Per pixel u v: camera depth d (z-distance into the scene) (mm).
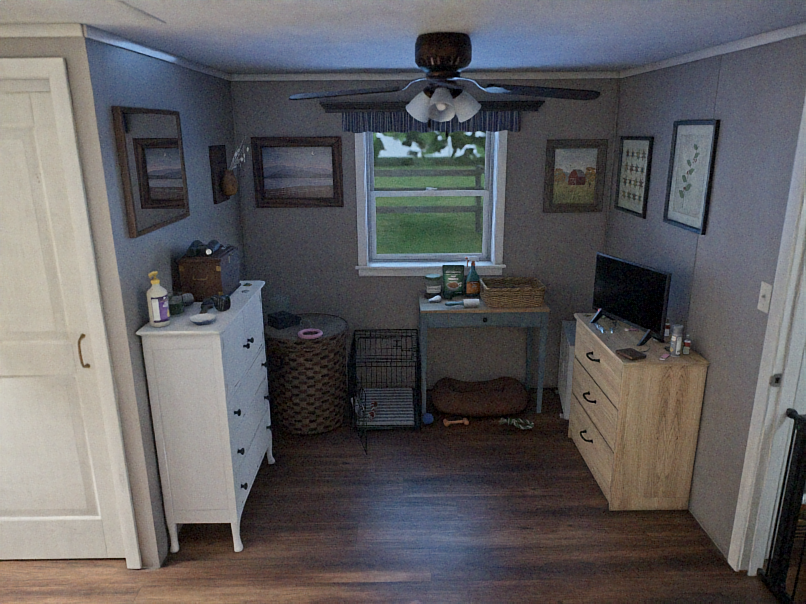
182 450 2566
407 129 3805
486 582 2503
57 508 2575
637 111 3550
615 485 2929
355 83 3801
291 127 3869
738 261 2515
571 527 2845
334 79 3783
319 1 1694
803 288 2183
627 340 3030
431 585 2489
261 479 3258
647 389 2790
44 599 2430
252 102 3824
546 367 4350
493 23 2063
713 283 2716
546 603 2389
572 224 4065
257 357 3064
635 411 2821
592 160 3943
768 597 2411
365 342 4242
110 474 2531
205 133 3290
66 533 2608
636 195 3563
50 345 2370
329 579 2526
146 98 2516
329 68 3490
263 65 3307
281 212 4019
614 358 2875
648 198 3407
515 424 3798
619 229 3857
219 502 2638
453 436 3700
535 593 2441
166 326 2432
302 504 3036
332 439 3675
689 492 2945
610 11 1870
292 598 2425
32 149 2171
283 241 4073
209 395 2497
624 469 2905
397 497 3088
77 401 2446
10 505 2568
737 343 2528
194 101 3116
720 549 2680
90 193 2159
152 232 2563
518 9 1828
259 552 2692
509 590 2458
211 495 2628
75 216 2167
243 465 2767
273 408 3867
